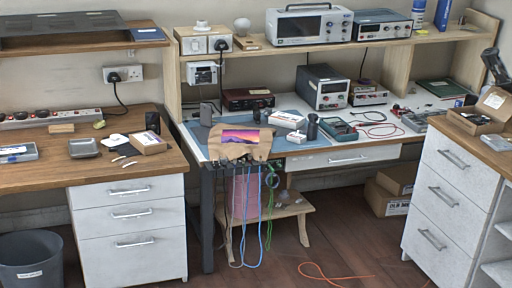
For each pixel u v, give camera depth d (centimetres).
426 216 268.9
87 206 240.6
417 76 327.2
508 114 237.9
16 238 268.8
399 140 266.5
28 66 266.6
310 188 350.4
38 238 271.2
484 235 236.8
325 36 269.0
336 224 323.4
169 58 263.7
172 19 272.1
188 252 300.1
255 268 290.9
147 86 287.5
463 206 242.6
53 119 267.1
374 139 264.6
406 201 325.6
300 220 303.7
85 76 276.3
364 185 357.9
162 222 255.5
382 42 277.5
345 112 287.7
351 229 319.8
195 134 264.0
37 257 276.5
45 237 270.4
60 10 256.7
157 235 258.8
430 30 294.0
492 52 237.2
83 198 237.9
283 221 324.7
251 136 261.2
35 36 245.4
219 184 332.6
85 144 252.1
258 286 280.0
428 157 258.6
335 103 287.4
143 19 268.5
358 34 272.5
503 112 239.9
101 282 265.4
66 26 257.4
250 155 244.7
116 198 242.1
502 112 240.3
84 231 247.1
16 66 265.2
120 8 263.0
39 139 257.4
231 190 279.6
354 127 260.9
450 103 299.5
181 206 253.4
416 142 274.3
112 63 276.3
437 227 262.0
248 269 290.1
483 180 228.5
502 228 229.8
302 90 296.6
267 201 300.2
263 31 287.5
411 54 289.3
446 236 257.1
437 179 255.5
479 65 304.5
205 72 256.3
